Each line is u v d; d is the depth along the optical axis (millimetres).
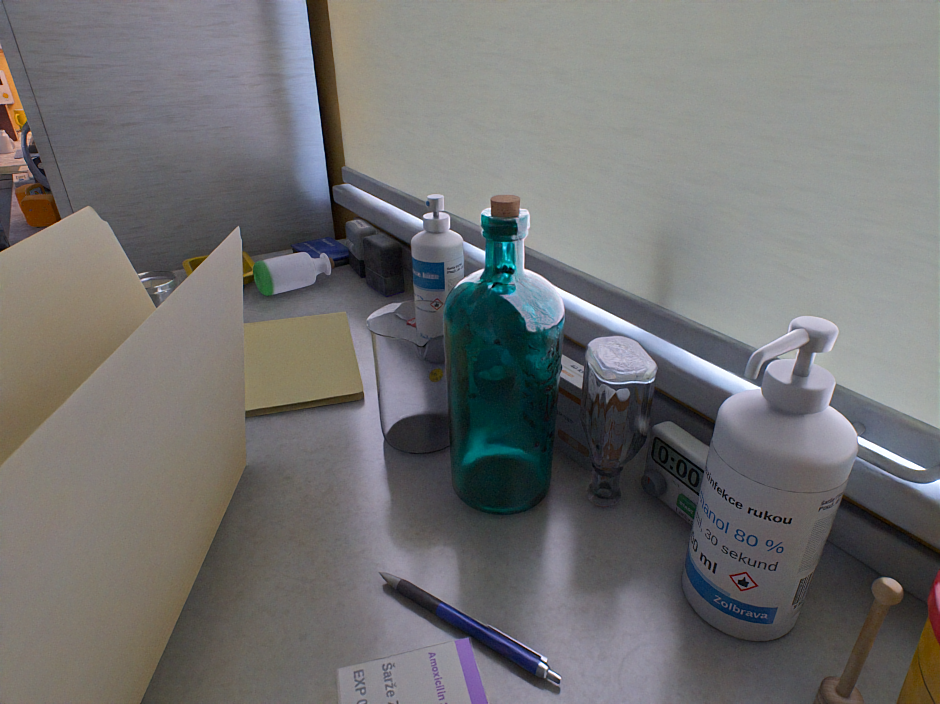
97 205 929
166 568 372
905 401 380
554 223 620
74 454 247
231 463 494
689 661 375
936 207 339
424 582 429
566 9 530
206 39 918
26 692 234
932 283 351
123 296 434
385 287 863
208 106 955
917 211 347
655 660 376
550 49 559
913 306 362
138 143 925
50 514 235
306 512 492
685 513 472
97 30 847
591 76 526
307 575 436
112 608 302
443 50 706
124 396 286
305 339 746
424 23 725
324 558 450
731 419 345
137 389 299
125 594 315
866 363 394
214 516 464
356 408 623
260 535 471
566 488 513
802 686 360
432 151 789
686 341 504
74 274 391
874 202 365
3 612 213
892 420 382
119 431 285
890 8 333
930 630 226
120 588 308
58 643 254
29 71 827
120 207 946
